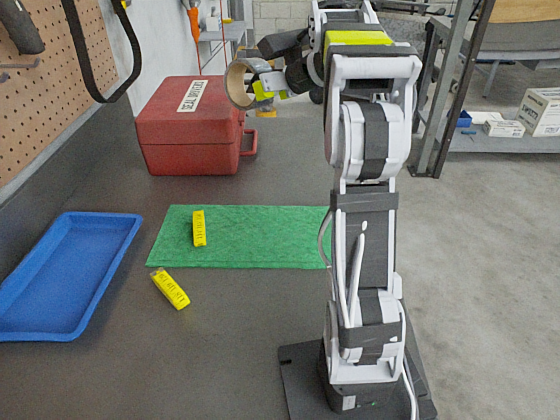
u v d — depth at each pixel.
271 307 0.556
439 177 2.387
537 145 2.357
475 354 1.413
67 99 0.769
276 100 3.468
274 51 0.539
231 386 0.460
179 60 1.637
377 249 0.370
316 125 1.058
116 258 0.605
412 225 2.028
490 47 1.903
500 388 1.309
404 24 2.740
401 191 2.285
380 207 0.361
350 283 0.359
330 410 0.428
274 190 0.801
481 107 3.326
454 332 1.494
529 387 1.316
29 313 0.542
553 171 2.464
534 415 1.250
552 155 2.636
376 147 0.325
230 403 0.443
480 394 1.291
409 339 0.512
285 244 0.660
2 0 0.549
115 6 0.862
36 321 0.531
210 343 0.509
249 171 0.863
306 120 1.085
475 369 1.365
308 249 0.649
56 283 0.589
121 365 0.481
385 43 0.369
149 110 0.798
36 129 0.676
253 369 0.479
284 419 0.429
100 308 0.554
